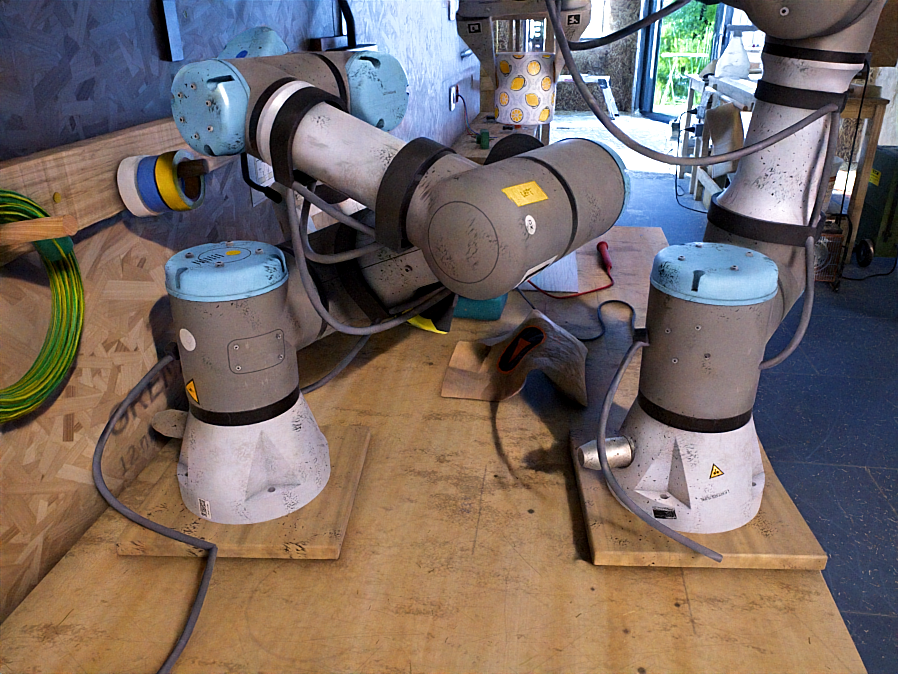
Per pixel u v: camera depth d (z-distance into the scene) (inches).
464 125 116.80
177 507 23.08
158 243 27.22
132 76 25.02
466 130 117.05
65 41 21.54
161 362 22.17
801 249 22.86
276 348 21.48
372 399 30.84
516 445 27.48
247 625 19.47
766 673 17.94
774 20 17.64
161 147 25.60
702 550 19.94
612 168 19.25
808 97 20.97
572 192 17.22
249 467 21.89
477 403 30.46
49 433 21.70
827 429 90.72
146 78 25.88
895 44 131.96
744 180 23.03
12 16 19.41
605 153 19.44
